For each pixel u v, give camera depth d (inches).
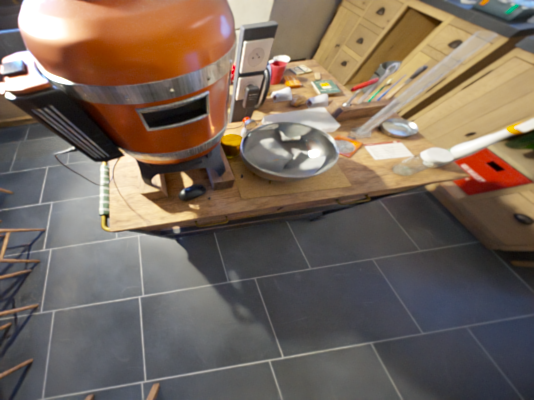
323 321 41.65
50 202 60.81
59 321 44.38
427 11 45.85
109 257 51.10
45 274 49.82
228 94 11.87
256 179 22.36
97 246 52.79
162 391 37.51
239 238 51.72
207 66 7.70
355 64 66.52
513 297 41.91
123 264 49.99
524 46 33.70
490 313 40.75
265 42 17.69
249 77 21.21
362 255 47.88
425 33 57.92
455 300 42.22
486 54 39.23
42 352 41.65
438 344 38.73
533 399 34.32
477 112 41.57
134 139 11.31
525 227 39.47
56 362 40.66
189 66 7.30
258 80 21.76
